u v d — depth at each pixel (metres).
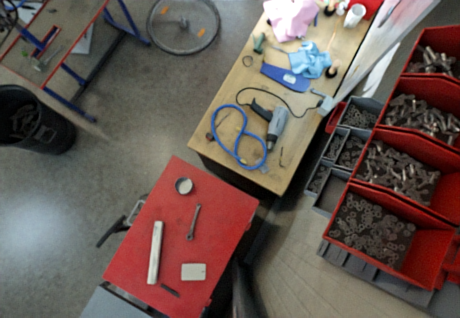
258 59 1.490
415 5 0.746
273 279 1.290
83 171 2.262
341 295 0.654
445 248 0.377
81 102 2.352
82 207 2.218
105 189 2.241
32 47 1.810
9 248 2.168
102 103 2.351
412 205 0.395
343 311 0.613
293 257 1.170
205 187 1.366
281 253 1.397
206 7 2.407
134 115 2.336
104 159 2.278
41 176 2.255
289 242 1.359
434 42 0.475
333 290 0.703
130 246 1.322
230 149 1.414
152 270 1.262
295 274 1.040
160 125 2.324
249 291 1.546
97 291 1.317
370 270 0.524
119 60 2.412
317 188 0.729
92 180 2.251
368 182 0.449
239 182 1.939
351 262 0.625
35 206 2.218
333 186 0.599
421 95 0.460
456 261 0.351
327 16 1.524
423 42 0.484
